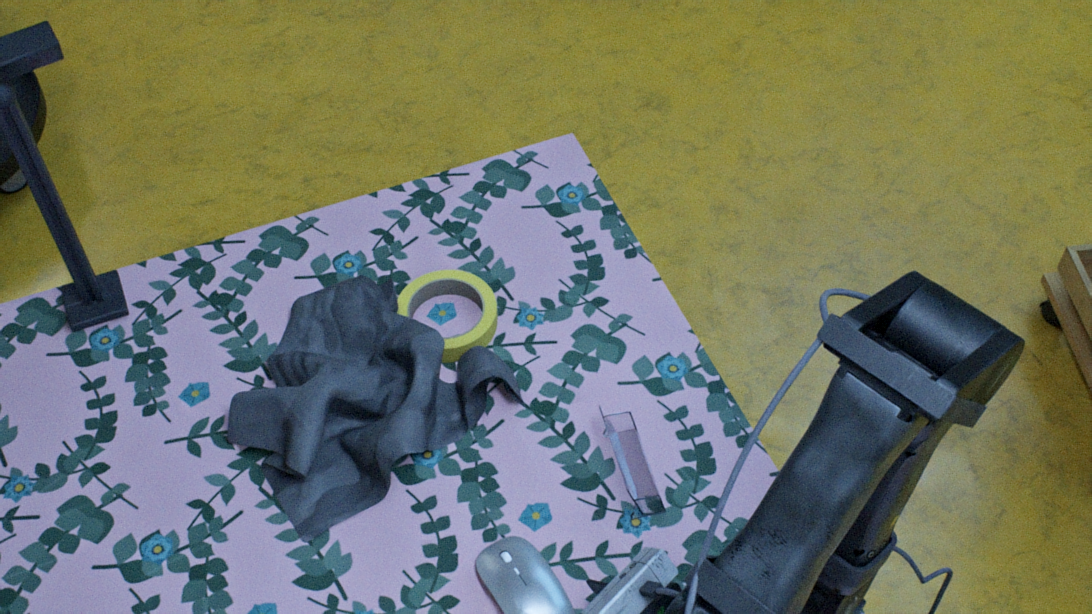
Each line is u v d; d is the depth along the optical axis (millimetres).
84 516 1222
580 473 1245
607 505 1223
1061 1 2825
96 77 2707
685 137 2577
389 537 1204
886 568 1989
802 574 846
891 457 831
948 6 2818
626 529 1207
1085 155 2533
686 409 1289
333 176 2521
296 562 1190
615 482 1238
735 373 2220
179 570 1186
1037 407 2169
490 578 1155
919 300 863
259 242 1433
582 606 1159
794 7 2822
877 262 2370
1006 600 1954
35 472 1253
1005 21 2785
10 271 2381
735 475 853
